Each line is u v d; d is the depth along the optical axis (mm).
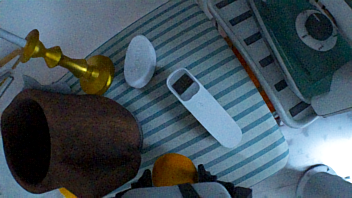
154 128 279
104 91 312
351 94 141
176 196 126
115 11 484
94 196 110
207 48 281
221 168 242
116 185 142
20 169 132
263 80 254
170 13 312
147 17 324
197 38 289
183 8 307
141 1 498
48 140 195
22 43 163
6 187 365
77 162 138
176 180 193
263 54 272
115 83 313
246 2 296
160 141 272
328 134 321
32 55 181
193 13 300
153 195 131
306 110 239
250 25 286
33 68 484
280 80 258
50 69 540
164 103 282
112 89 312
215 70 272
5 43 338
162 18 314
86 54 585
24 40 166
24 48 169
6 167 376
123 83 308
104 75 305
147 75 273
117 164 192
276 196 328
